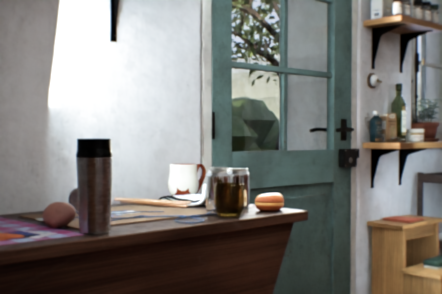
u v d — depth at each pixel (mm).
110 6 1921
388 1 2841
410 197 3186
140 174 2015
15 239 1219
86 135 1875
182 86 2129
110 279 1309
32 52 1751
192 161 2167
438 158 3379
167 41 2080
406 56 3129
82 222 1289
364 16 2868
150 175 2043
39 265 1185
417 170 3228
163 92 2073
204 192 1800
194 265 1470
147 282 1381
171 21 2090
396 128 2951
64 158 1826
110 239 1261
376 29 2903
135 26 1990
